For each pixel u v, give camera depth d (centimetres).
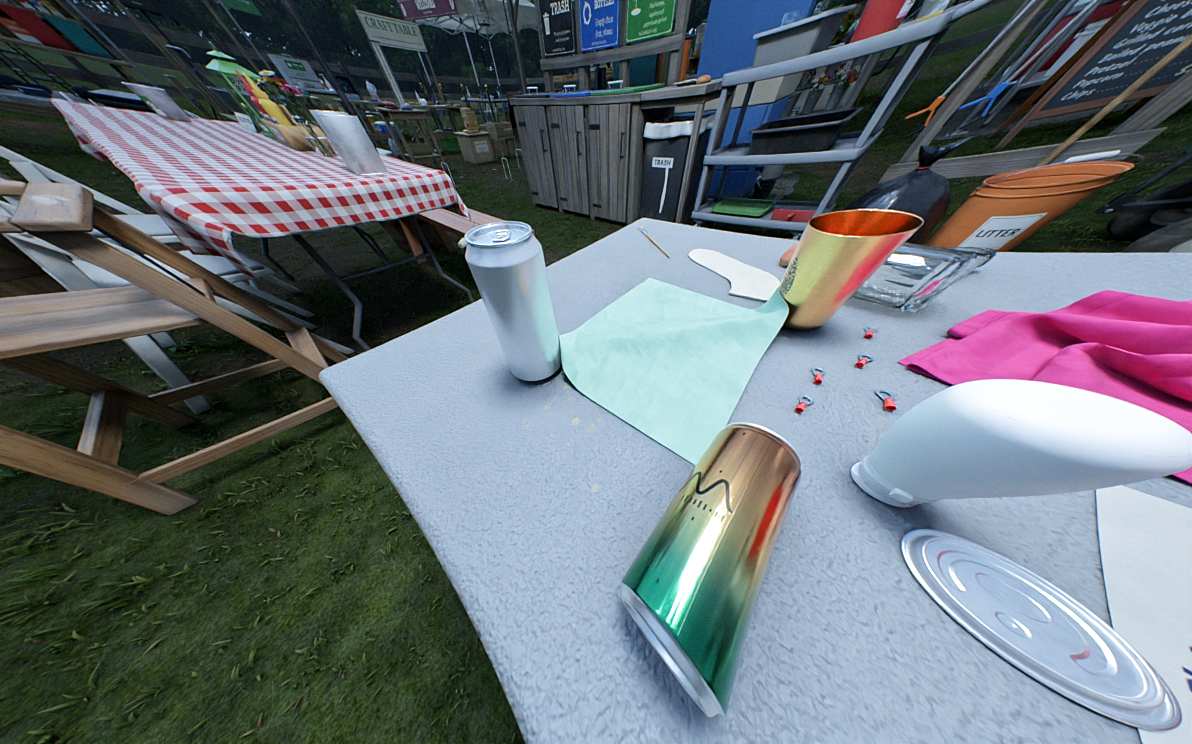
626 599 14.7
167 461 116.1
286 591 83.0
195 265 105.4
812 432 25.5
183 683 76.0
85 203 85.5
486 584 18.9
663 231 64.8
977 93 510.4
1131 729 16.2
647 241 61.1
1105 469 14.3
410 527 90.8
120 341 169.2
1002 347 30.5
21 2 456.7
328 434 118.8
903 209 170.3
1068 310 34.3
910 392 28.3
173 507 101.3
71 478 89.6
